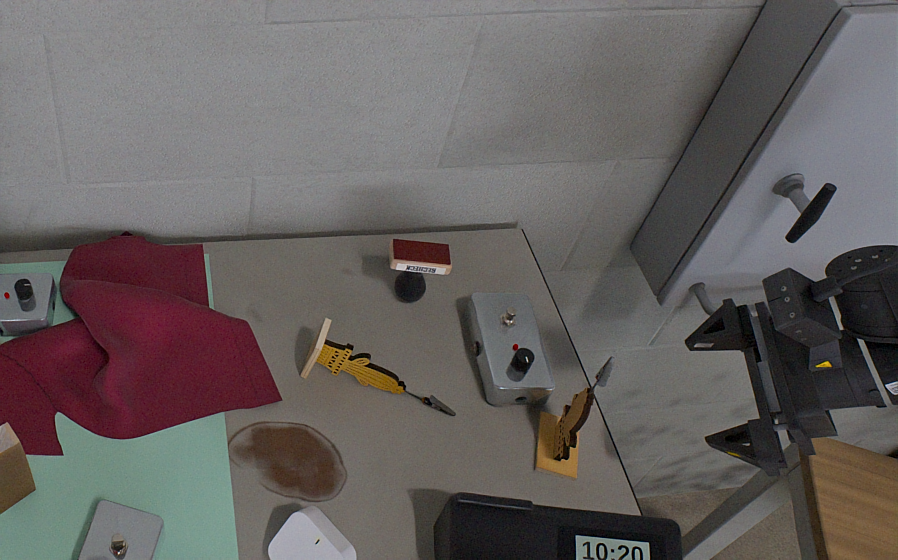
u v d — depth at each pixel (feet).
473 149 2.889
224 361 2.743
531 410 2.630
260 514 2.413
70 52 2.494
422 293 2.862
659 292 3.141
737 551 5.108
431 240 3.124
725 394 4.373
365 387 2.696
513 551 2.121
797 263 2.973
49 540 2.357
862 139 2.502
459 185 3.023
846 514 2.262
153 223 3.091
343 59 2.568
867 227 2.838
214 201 3.018
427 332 2.840
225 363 2.739
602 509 2.396
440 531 2.269
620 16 2.503
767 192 2.663
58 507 2.424
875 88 2.344
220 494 2.445
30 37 2.450
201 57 2.533
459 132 2.826
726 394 4.374
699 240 2.867
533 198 3.096
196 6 2.399
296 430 2.592
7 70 2.532
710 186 2.795
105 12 2.399
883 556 2.192
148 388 2.683
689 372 4.153
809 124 2.440
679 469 5.076
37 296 2.812
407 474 2.491
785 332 1.791
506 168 2.970
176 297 2.851
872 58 2.258
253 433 2.587
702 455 4.948
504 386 2.565
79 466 2.511
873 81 2.323
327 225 3.151
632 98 2.751
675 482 5.228
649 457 4.907
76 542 2.353
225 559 2.315
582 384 2.691
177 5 2.393
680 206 2.973
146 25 2.438
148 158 2.839
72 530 2.377
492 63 2.613
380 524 2.387
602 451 2.525
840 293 1.885
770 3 2.449
